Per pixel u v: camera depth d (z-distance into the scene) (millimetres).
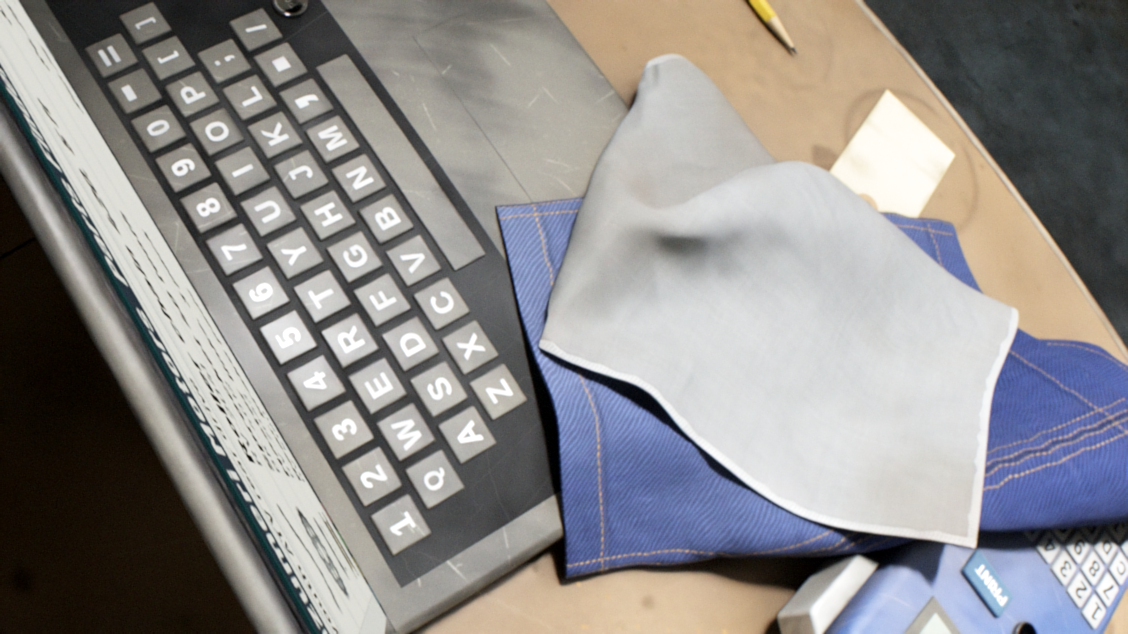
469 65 416
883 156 428
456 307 383
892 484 337
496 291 387
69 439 384
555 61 418
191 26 419
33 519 376
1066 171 1286
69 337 396
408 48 418
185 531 375
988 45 1349
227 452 178
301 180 397
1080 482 308
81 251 160
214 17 420
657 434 358
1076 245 1249
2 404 388
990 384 363
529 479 366
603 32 443
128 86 408
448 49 418
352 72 412
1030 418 339
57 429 385
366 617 253
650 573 372
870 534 333
